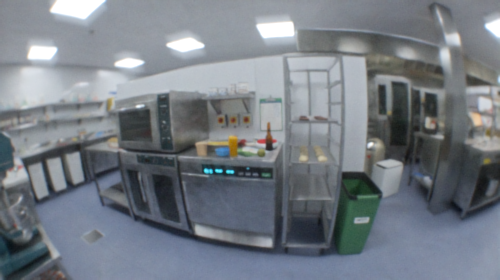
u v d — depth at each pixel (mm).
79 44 1817
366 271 987
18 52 803
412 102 2863
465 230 806
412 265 841
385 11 1604
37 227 560
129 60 3444
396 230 1354
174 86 2054
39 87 1726
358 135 1656
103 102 3350
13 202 355
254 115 1881
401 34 2126
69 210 1600
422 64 3095
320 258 1261
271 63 1749
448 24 929
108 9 1323
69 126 2620
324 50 2650
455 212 1167
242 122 1859
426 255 858
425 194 1833
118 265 1028
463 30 1038
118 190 2022
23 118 1351
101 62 3012
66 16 996
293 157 1384
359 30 2413
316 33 2625
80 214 1603
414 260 881
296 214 1952
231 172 1291
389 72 3636
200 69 1939
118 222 1668
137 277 966
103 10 1295
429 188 1647
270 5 1938
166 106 1335
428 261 783
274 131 1859
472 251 503
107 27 1718
